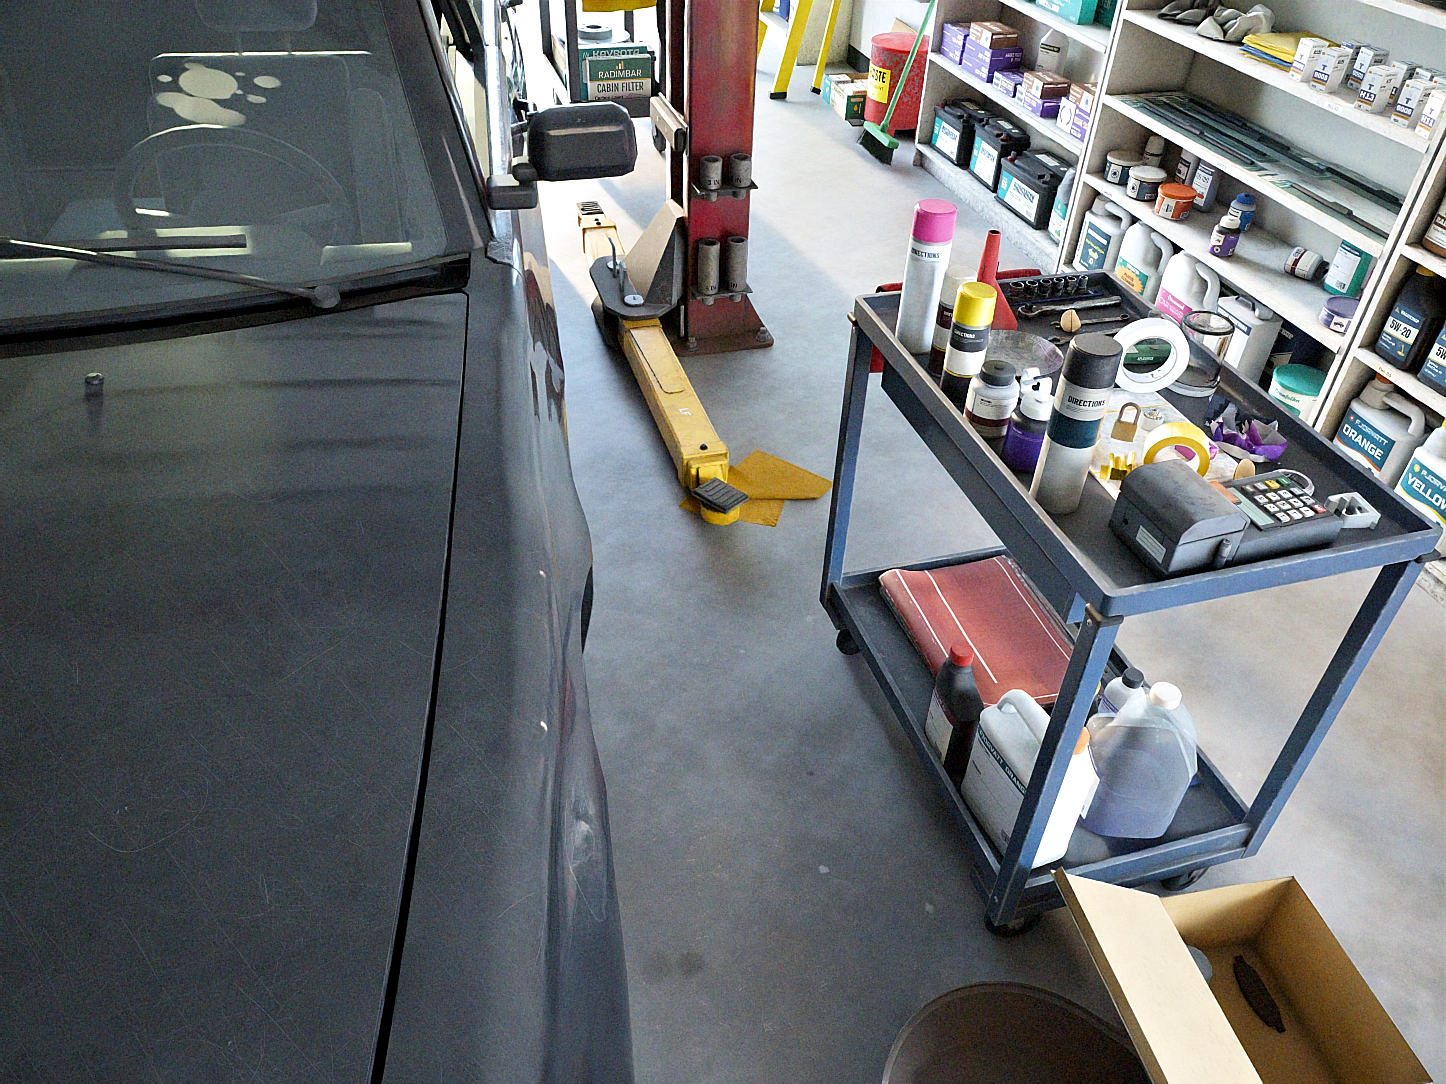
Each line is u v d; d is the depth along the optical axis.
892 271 3.859
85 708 0.965
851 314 1.856
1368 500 1.472
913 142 4.938
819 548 2.623
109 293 1.442
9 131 2.238
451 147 1.723
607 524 2.666
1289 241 3.141
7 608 1.038
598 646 2.334
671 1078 1.626
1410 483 2.554
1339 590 2.571
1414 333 2.481
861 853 1.948
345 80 2.292
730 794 2.040
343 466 1.244
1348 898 1.912
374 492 1.219
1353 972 1.600
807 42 5.768
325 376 1.367
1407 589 1.437
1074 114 3.617
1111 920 1.549
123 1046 0.769
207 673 1.008
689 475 2.682
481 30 2.389
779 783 2.064
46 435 1.225
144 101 2.938
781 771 2.087
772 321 3.529
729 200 3.133
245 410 1.297
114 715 0.963
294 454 1.249
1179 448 1.538
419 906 0.899
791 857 1.936
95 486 1.174
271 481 1.211
